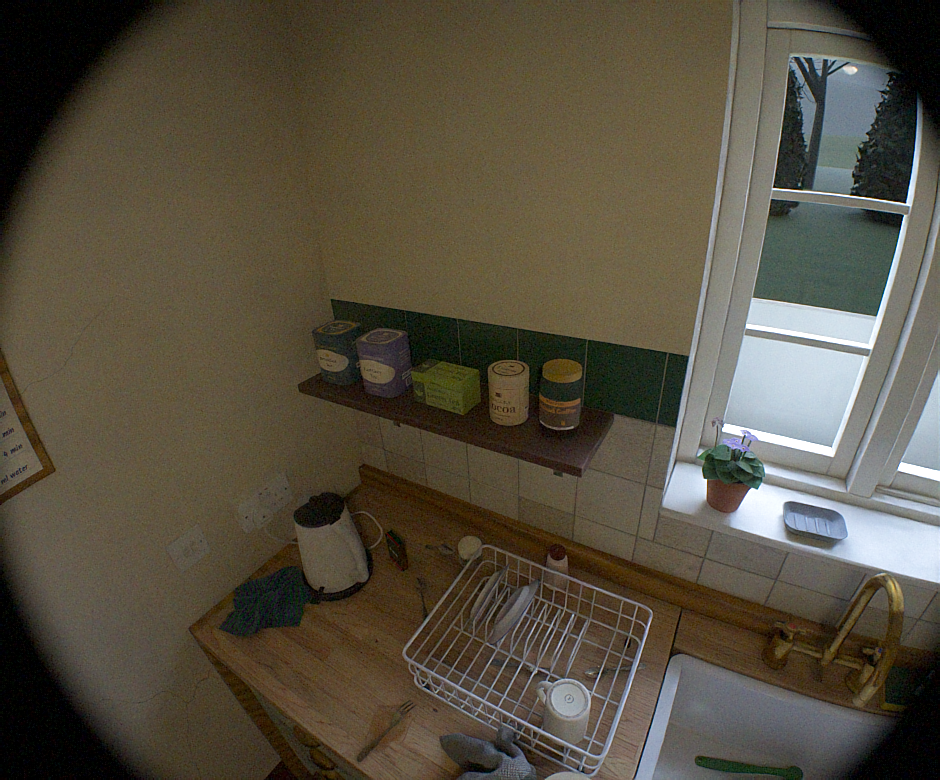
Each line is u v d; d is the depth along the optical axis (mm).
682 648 924
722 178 744
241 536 1091
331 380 1075
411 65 801
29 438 642
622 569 1055
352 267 1100
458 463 1223
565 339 899
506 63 721
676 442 978
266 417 1093
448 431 888
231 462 1029
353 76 868
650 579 1026
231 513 1053
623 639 953
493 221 864
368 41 818
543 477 1091
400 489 1362
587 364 899
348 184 995
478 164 828
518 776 649
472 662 900
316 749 1079
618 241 767
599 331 856
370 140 917
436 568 1146
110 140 665
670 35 593
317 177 1030
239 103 852
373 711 834
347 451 1373
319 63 891
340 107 916
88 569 771
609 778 715
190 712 1019
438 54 768
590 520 1081
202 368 922
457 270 954
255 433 1074
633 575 1046
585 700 734
